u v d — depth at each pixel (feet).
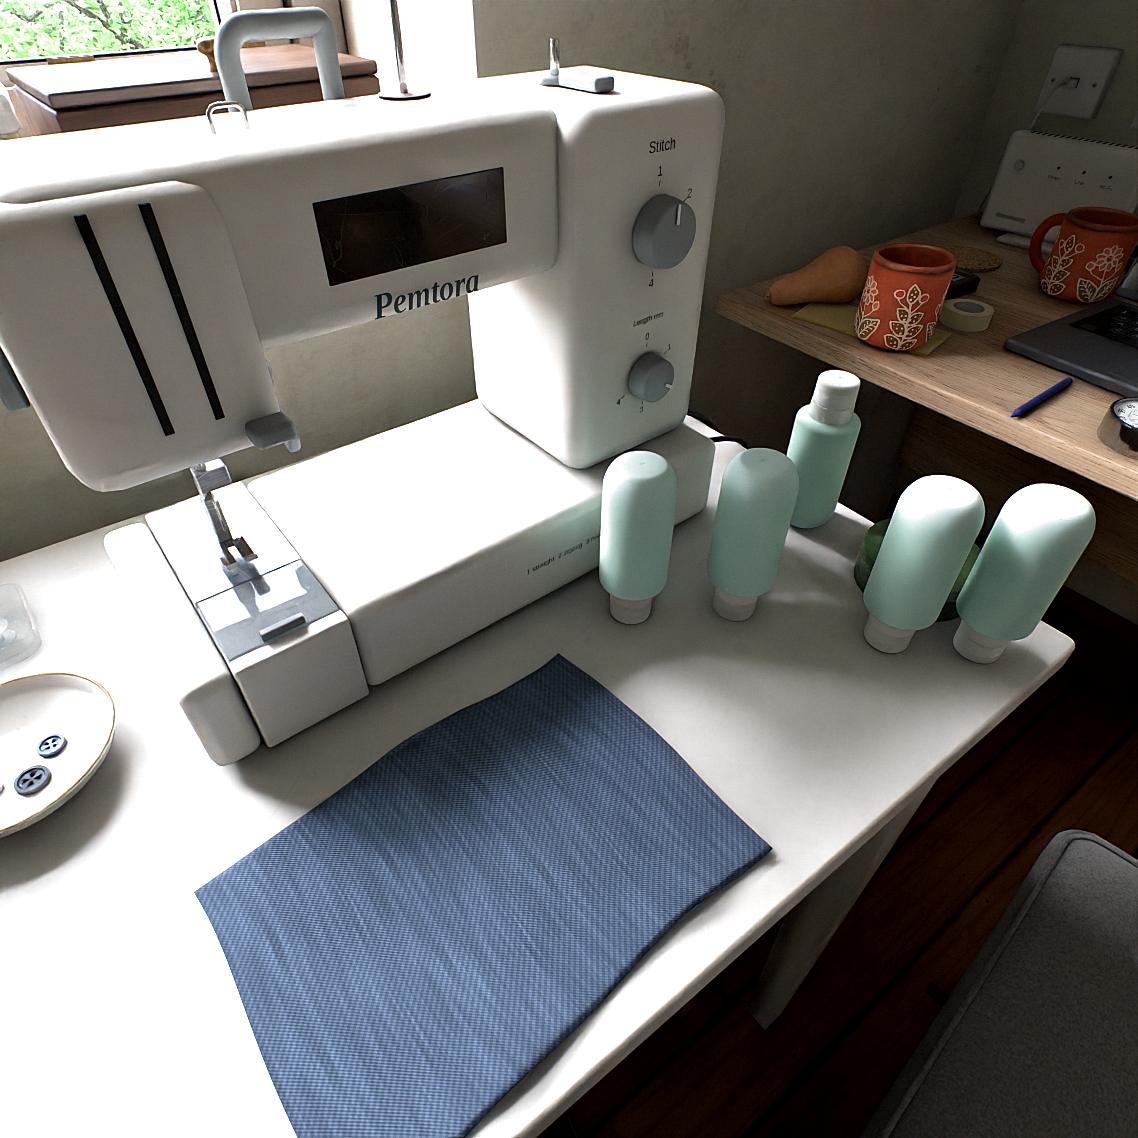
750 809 1.271
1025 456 3.882
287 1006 1.038
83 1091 0.968
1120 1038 1.792
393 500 1.570
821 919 2.405
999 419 2.362
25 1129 0.938
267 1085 0.972
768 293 3.008
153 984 1.066
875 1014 3.205
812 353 2.854
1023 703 4.481
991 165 3.994
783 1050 3.104
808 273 2.942
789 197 3.366
